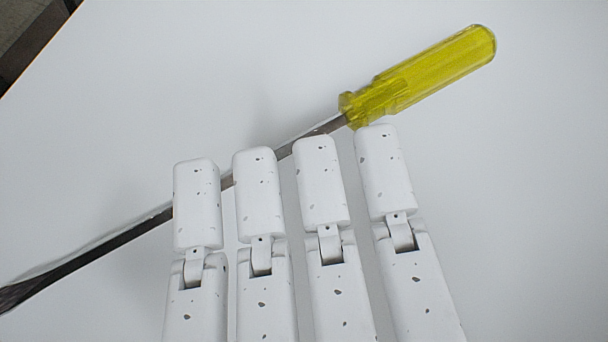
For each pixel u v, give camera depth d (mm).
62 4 1345
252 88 241
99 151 231
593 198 201
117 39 263
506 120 221
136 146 231
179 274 104
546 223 198
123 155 229
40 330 195
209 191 115
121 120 238
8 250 212
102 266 205
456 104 227
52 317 197
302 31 255
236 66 248
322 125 208
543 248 193
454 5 254
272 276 99
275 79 242
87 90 249
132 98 244
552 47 237
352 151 220
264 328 92
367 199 109
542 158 211
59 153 233
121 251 207
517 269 190
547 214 199
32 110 246
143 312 195
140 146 231
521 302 185
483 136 218
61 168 229
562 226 196
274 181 114
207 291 100
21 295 187
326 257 103
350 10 259
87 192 222
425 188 209
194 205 112
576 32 240
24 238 214
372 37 249
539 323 181
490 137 217
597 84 225
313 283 97
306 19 259
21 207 221
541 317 182
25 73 257
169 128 234
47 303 200
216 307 99
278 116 232
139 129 235
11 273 207
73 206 219
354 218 205
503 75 232
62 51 262
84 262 192
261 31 257
